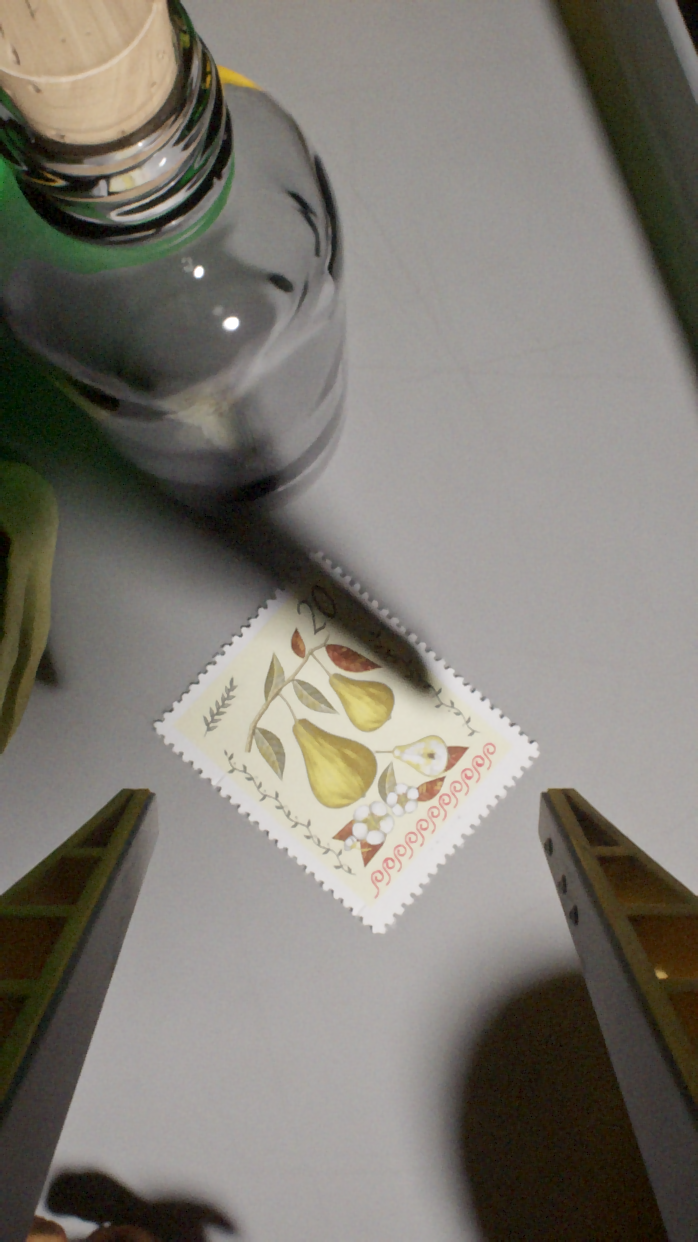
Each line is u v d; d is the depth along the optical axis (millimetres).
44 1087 88
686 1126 79
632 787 161
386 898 159
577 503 166
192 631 164
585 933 113
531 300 170
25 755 162
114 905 114
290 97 174
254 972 158
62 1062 93
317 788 161
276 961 158
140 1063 157
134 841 125
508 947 159
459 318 169
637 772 161
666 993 93
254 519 166
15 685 146
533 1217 154
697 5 1120
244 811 160
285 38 175
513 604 164
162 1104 156
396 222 171
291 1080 156
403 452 167
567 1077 156
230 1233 154
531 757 162
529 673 163
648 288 170
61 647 163
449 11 175
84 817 161
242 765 161
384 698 162
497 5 175
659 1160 86
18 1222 81
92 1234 151
